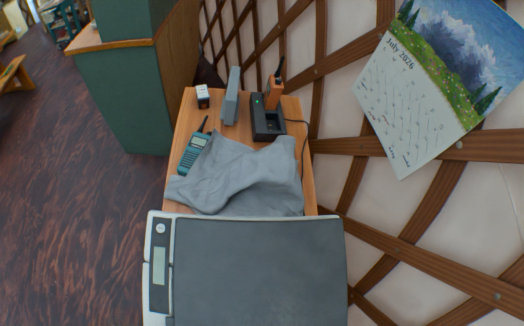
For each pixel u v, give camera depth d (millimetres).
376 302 472
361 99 493
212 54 1721
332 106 684
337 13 520
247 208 449
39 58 1725
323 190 824
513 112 137
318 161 835
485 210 197
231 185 415
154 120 1026
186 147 484
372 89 447
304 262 286
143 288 242
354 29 485
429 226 324
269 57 1025
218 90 626
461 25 173
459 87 220
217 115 579
